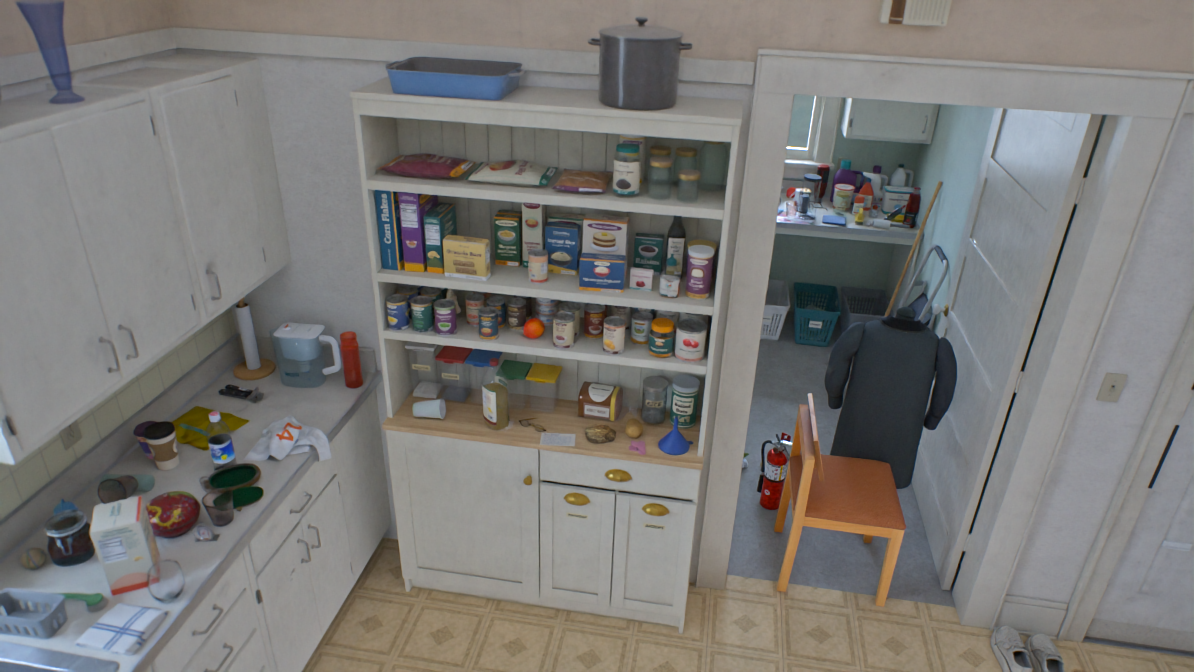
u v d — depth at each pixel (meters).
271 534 2.605
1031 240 2.977
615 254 2.731
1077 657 3.248
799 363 5.344
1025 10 2.321
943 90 2.437
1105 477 2.971
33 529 2.387
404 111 2.471
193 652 2.252
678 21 2.490
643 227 2.806
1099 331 2.691
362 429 3.251
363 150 2.556
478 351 3.110
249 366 3.224
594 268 2.644
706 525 3.359
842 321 5.767
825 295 5.815
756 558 3.691
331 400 3.085
